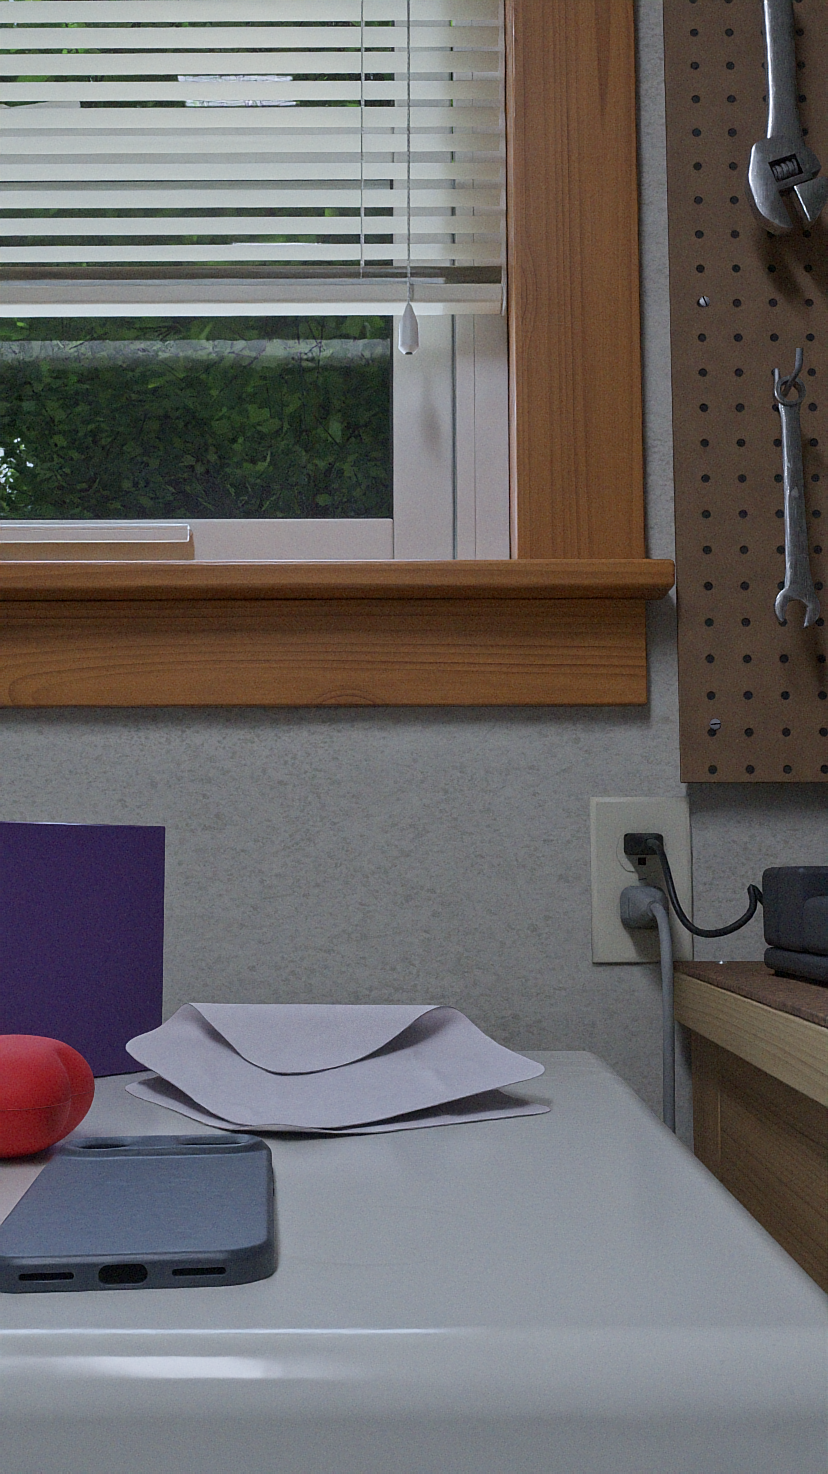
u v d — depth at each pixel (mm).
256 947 957
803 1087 598
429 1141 563
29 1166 515
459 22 1087
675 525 964
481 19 1065
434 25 1135
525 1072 648
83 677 963
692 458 968
